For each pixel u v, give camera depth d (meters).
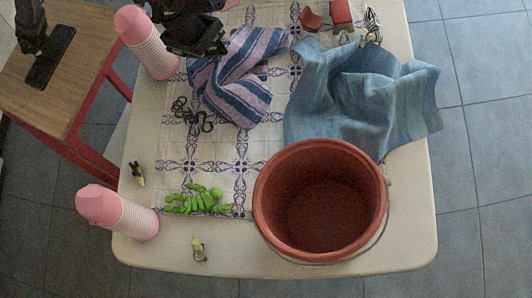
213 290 1.191
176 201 0.721
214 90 0.782
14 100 0.881
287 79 0.862
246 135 0.794
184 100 0.863
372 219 0.510
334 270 0.604
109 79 1.403
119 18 0.784
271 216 0.575
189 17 0.707
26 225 1.381
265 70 0.867
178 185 0.743
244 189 0.724
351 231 0.641
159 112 0.854
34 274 1.227
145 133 0.826
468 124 1.448
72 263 1.271
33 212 1.423
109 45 0.950
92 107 1.744
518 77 1.522
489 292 1.016
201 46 0.711
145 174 0.766
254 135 0.792
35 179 1.529
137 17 0.778
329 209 0.673
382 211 0.496
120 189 0.748
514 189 1.241
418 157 0.712
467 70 1.592
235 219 0.689
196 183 0.731
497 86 1.519
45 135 1.086
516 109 1.438
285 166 0.589
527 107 1.432
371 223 0.490
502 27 1.685
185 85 0.887
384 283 1.132
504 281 1.027
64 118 0.834
